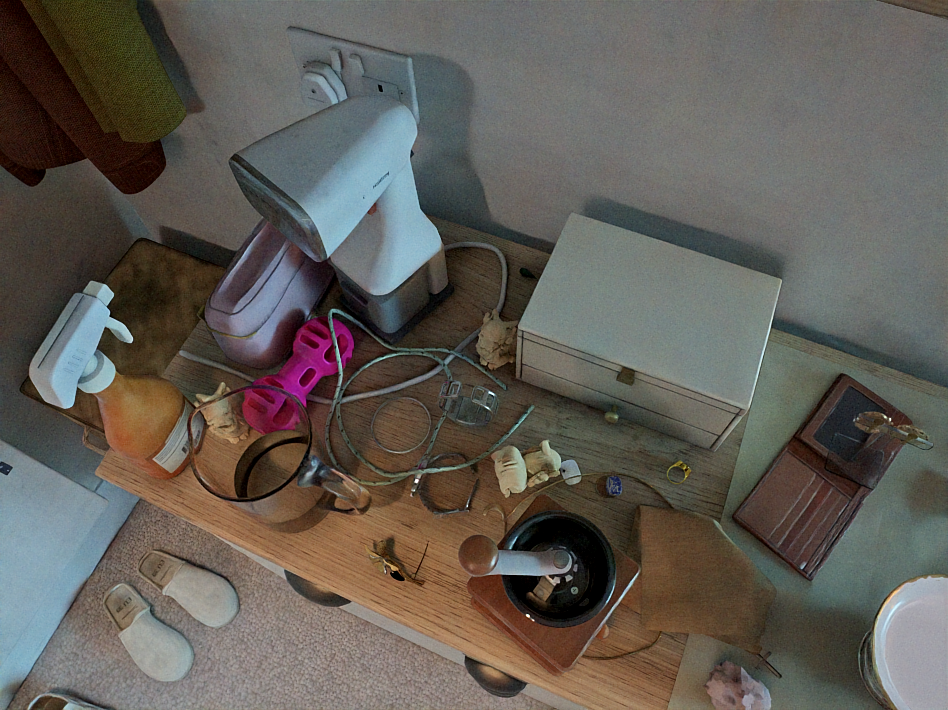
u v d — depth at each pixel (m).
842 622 0.597
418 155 0.787
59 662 1.376
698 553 0.613
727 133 0.588
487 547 0.434
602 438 0.690
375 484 0.669
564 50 0.585
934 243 0.590
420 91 0.698
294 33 0.686
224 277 0.673
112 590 1.427
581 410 0.706
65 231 1.123
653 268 0.654
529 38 0.589
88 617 1.420
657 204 0.696
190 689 1.349
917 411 0.693
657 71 0.564
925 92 0.482
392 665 1.366
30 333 1.125
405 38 0.645
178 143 0.984
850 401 0.692
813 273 0.685
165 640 1.345
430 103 0.707
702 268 0.653
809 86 0.518
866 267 0.648
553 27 0.570
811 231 0.640
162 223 1.254
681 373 0.600
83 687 1.352
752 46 0.510
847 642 0.589
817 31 0.479
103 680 1.359
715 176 0.634
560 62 0.597
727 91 0.553
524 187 0.759
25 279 1.080
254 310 0.661
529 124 0.676
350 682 1.352
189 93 0.866
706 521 0.619
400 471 0.679
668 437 0.689
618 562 0.538
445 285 0.762
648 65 0.563
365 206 0.549
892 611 0.527
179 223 1.222
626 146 0.648
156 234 1.310
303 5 0.661
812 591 0.611
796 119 0.547
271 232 0.718
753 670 0.581
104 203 1.182
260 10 0.689
